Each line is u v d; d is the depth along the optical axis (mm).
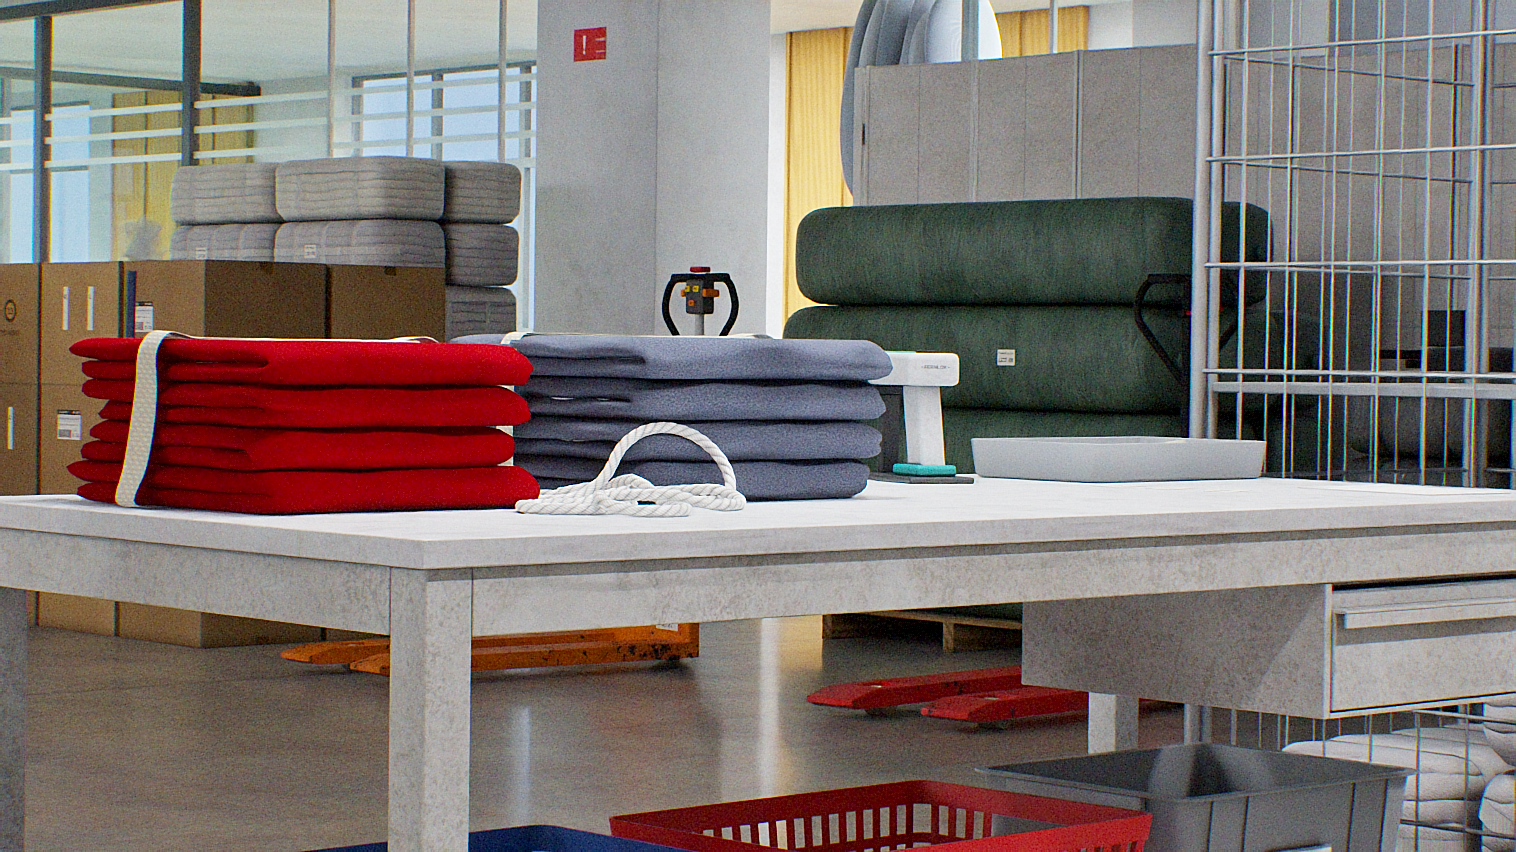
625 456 3327
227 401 3013
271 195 12708
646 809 6837
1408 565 3618
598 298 12744
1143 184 11667
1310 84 11085
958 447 10493
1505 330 10532
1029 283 10269
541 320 13007
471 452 3160
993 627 10631
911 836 3898
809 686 9388
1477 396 4245
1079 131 11861
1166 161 11597
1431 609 3623
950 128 12389
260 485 3003
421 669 2685
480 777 7306
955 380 3969
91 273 10746
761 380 3445
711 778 7346
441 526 2860
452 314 12407
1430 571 3647
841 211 10943
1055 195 11962
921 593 3084
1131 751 4152
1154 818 3754
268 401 2988
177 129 15510
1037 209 10278
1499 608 3714
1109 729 4406
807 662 10109
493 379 3169
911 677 8851
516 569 2746
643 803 6927
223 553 2902
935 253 10563
